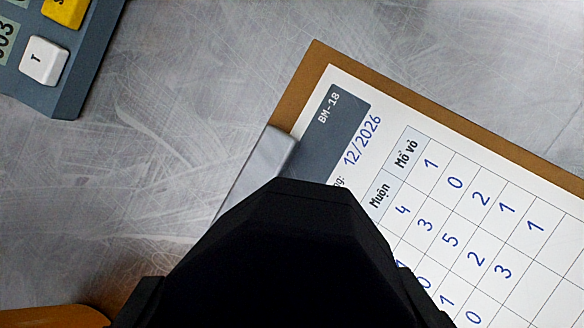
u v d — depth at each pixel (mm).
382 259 104
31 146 375
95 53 342
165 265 328
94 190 352
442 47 268
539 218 244
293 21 301
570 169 243
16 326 273
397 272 113
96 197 351
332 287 91
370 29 283
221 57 318
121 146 345
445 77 266
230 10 317
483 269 253
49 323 293
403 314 91
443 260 260
